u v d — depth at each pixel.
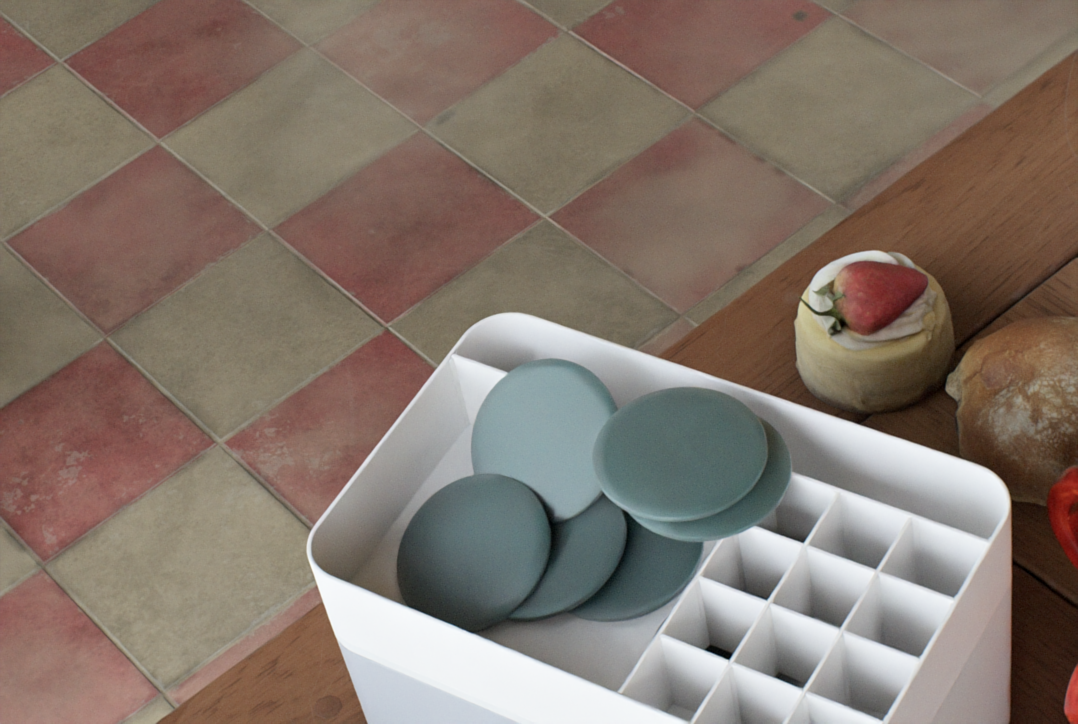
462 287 2.468
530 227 2.512
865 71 2.581
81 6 2.887
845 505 1.054
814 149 2.515
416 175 2.591
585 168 2.554
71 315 2.537
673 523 1.049
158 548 2.305
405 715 1.120
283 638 1.239
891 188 1.379
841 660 1.010
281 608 2.235
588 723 1.028
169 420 2.413
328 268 2.519
